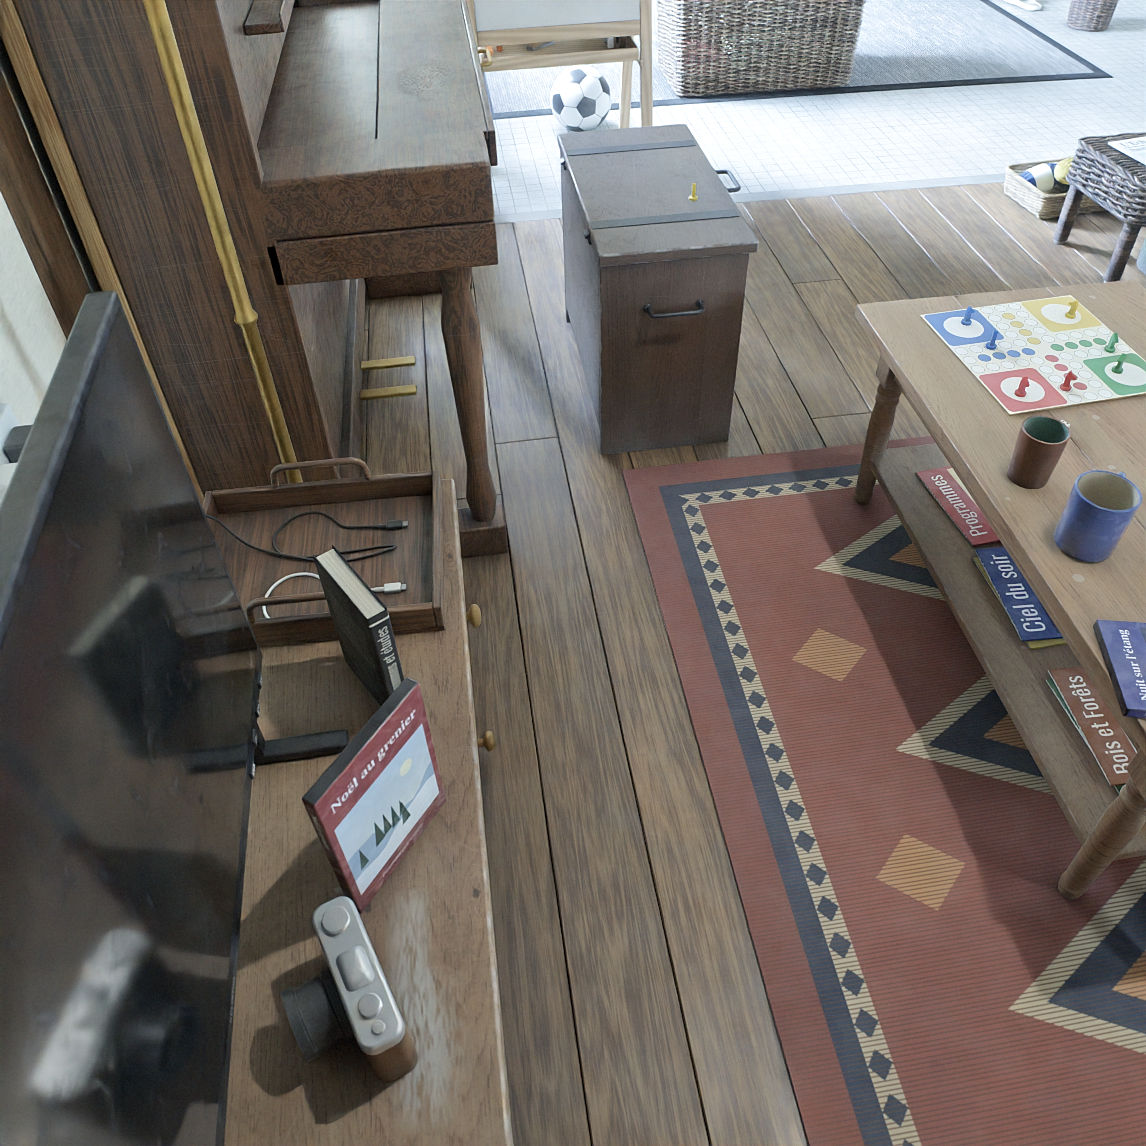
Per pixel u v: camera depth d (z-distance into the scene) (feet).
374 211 4.438
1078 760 4.466
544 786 4.934
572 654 5.549
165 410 5.040
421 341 7.972
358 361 7.223
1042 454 4.207
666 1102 3.859
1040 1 14.533
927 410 4.833
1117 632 3.690
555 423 7.147
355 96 5.237
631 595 5.864
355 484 3.973
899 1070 3.896
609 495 6.524
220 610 2.822
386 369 7.692
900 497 5.813
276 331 4.806
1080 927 4.291
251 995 2.614
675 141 6.866
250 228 4.409
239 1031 2.545
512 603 5.846
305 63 5.680
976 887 4.448
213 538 2.853
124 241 4.364
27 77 3.816
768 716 5.178
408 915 2.768
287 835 2.962
